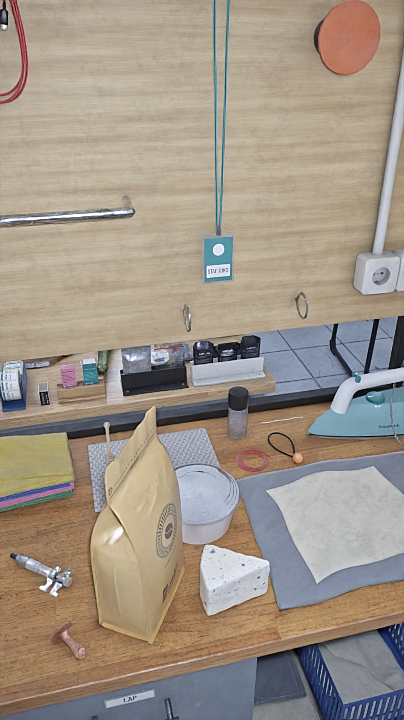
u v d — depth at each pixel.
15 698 0.785
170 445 1.251
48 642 0.856
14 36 0.868
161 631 0.871
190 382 1.431
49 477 1.100
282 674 1.375
